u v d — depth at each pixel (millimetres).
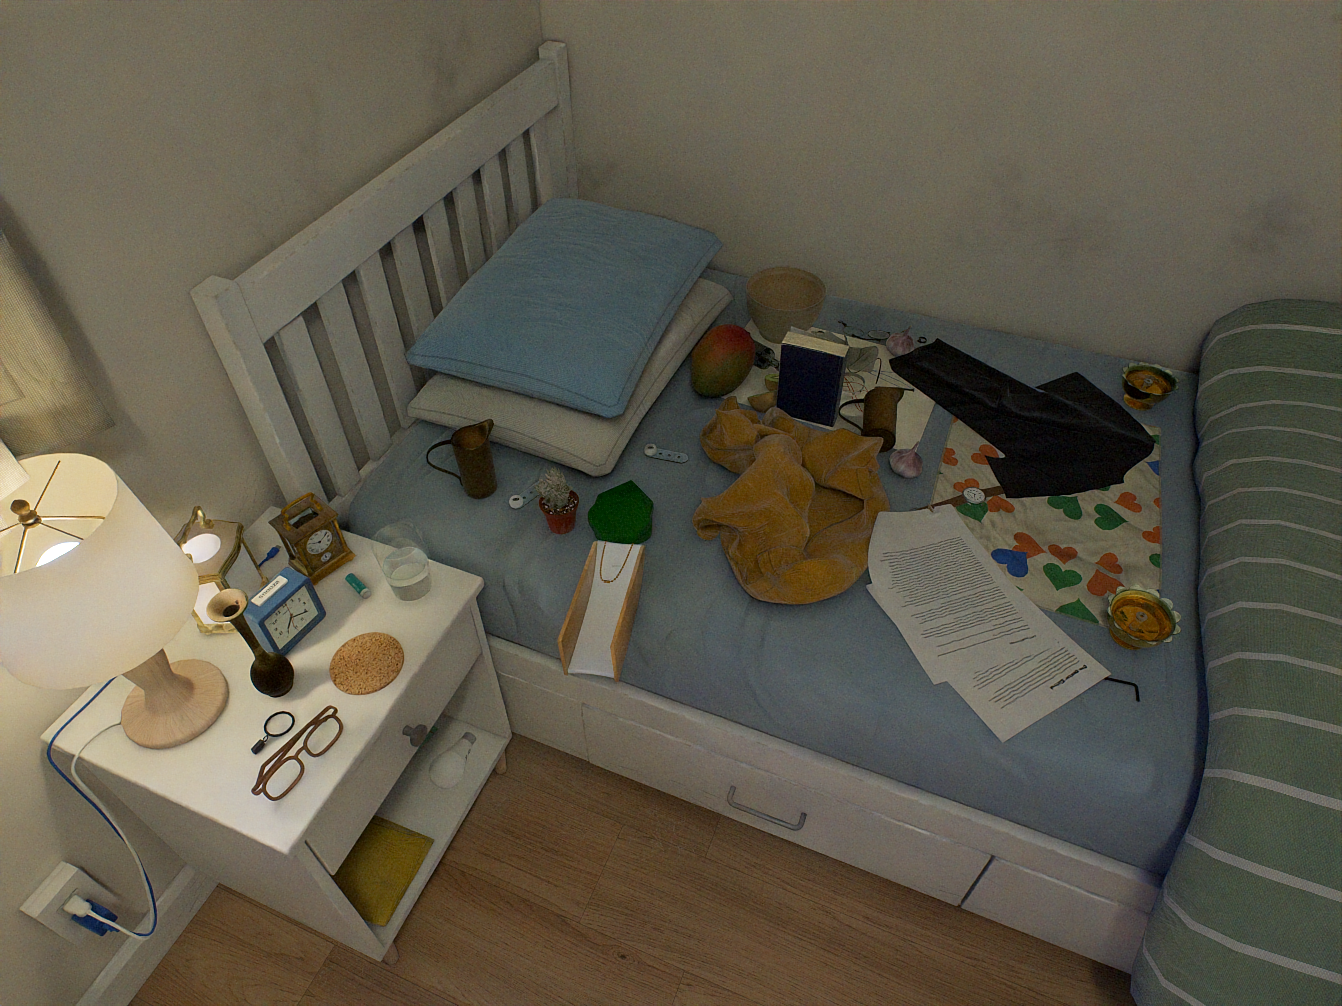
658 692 1407
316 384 1378
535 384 1385
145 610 926
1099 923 1340
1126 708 1187
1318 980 957
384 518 1435
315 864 1102
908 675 1222
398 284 1583
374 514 1442
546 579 1350
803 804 1449
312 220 1339
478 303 1453
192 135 1103
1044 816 1222
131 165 1038
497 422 1481
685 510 1447
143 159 1050
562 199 1744
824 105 1682
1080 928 1374
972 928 1497
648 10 1688
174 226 1115
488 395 1494
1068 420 1585
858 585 1336
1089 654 1248
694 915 1512
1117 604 1255
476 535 1406
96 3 948
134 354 1112
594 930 1495
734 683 1299
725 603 1310
